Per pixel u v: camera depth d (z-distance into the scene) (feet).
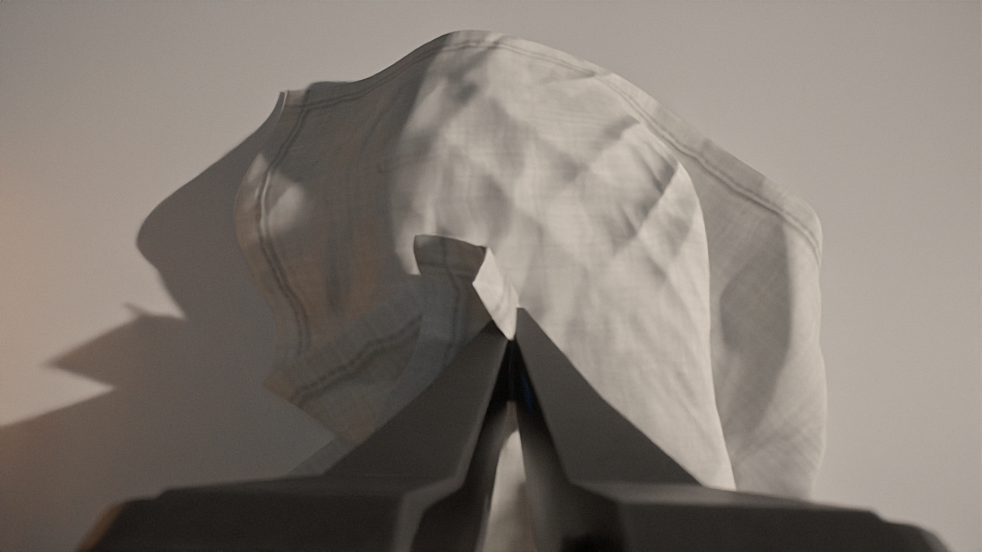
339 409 0.450
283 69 0.625
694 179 0.572
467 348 0.345
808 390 0.476
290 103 0.605
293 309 0.522
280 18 0.646
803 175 0.576
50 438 0.511
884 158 0.580
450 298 0.423
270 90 0.617
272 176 0.514
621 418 0.274
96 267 0.559
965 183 0.570
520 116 0.455
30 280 0.557
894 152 0.582
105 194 0.583
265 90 0.618
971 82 0.604
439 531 0.215
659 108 0.592
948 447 0.495
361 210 0.454
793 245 0.520
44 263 0.562
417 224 0.431
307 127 0.569
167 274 0.556
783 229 0.530
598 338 0.433
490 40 0.530
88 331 0.540
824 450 0.496
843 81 0.608
